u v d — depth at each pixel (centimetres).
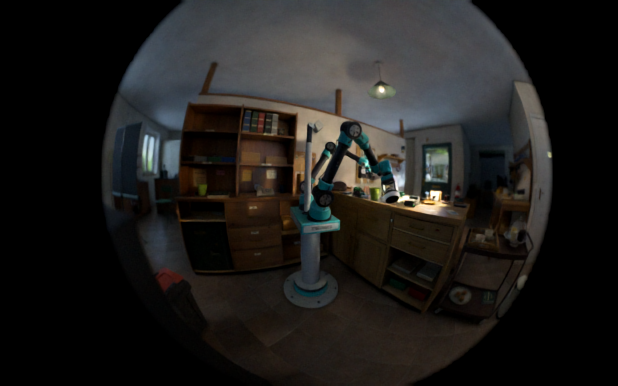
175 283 34.4
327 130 210.7
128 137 52.5
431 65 120.9
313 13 76.0
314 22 88.0
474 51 57.1
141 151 159.0
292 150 163.1
